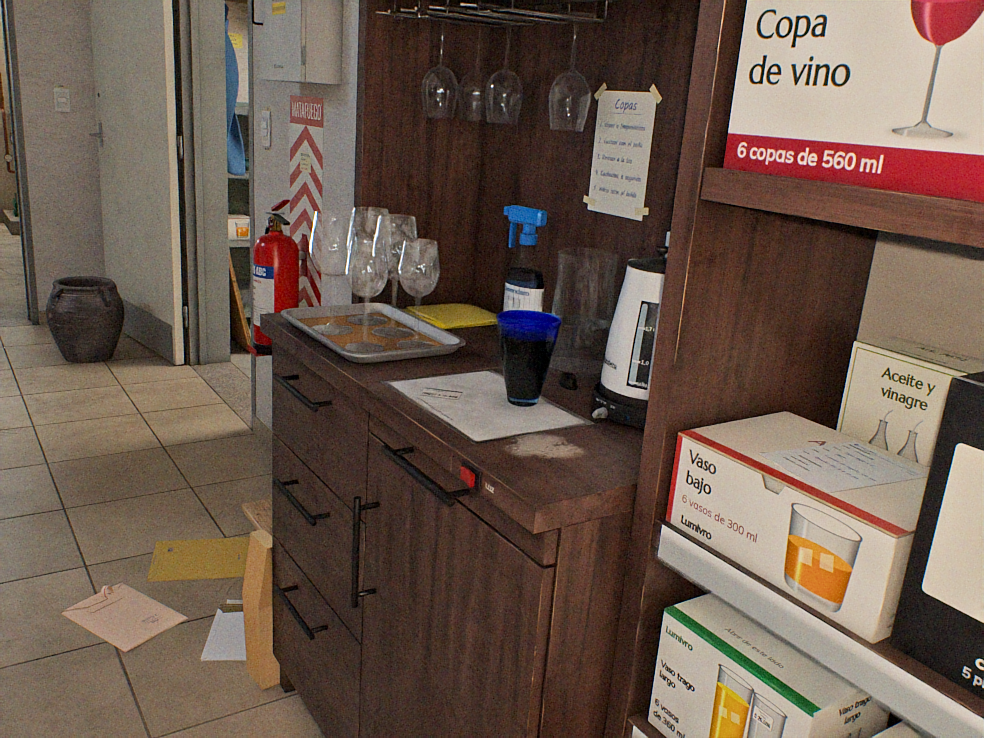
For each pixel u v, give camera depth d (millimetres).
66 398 3758
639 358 1252
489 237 1905
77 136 4661
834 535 861
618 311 1285
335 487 1580
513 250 1833
